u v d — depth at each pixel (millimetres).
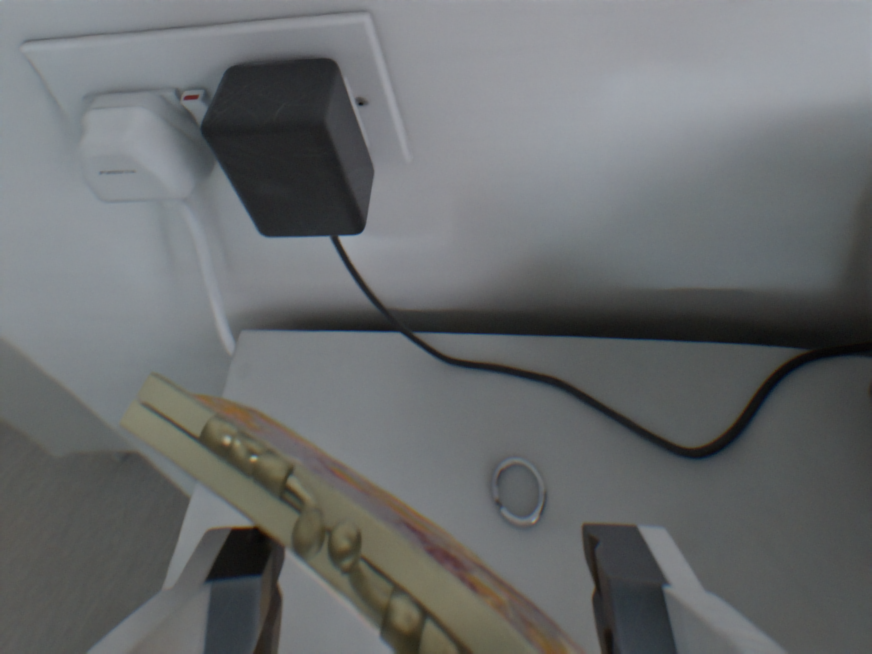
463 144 276
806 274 307
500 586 138
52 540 1098
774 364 311
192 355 448
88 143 250
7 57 271
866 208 272
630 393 312
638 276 325
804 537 272
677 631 108
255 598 112
